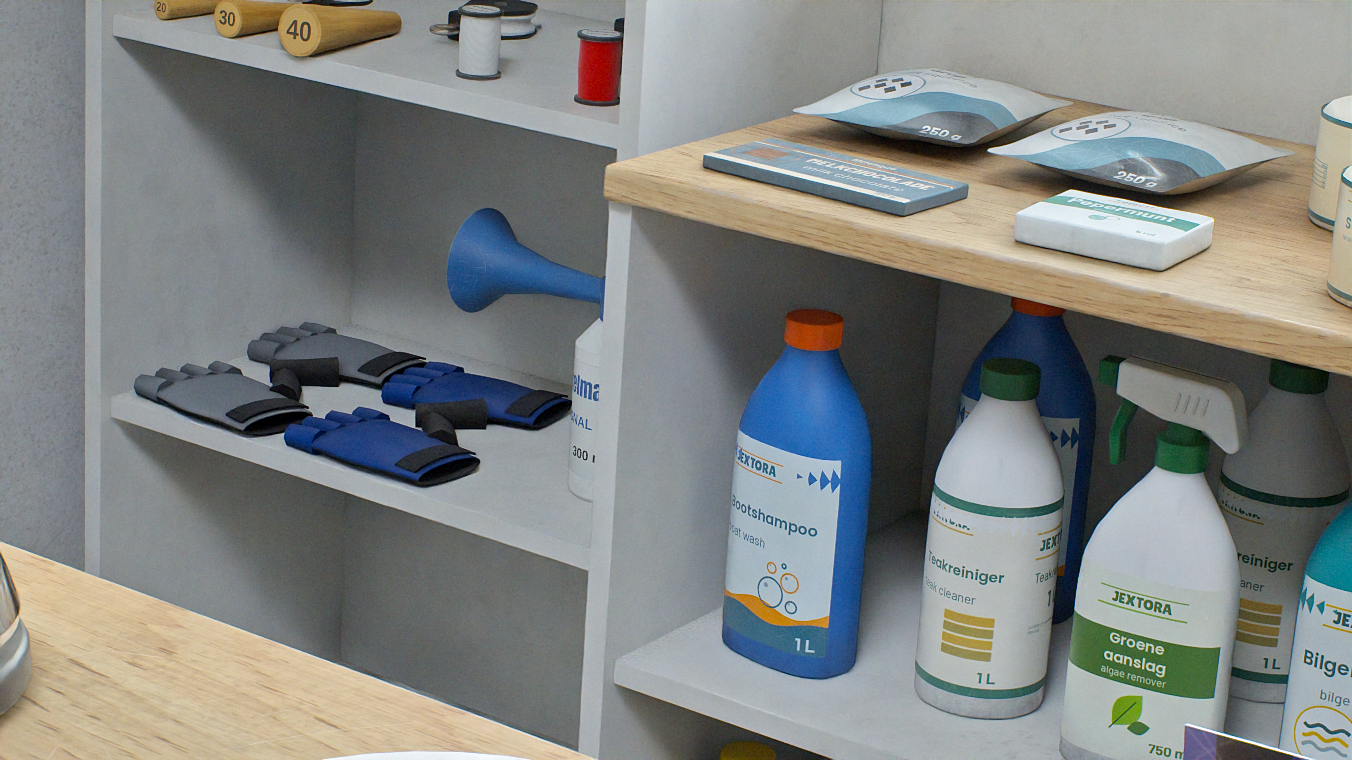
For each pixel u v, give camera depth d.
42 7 2.365
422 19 2.360
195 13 2.308
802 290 2.099
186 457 2.498
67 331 2.473
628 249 1.902
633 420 1.952
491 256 2.253
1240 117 2.108
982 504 1.899
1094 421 2.082
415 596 2.669
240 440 2.328
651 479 1.988
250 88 2.459
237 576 2.590
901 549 2.238
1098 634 1.849
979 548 1.906
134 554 2.471
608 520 1.962
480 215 2.265
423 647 2.677
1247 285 1.702
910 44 2.253
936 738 1.911
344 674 0.677
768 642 1.996
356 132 2.587
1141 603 1.827
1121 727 1.854
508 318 2.533
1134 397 1.814
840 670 1.996
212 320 2.486
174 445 2.482
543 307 2.507
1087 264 1.725
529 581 2.585
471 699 2.657
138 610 0.706
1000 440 1.899
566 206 2.469
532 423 2.372
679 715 2.091
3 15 2.332
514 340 2.534
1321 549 1.784
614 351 1.927
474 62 2.150
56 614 0.700
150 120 2.369
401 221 2.579
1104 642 1.847
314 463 2.286
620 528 1.969
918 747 1.896
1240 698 2.002
